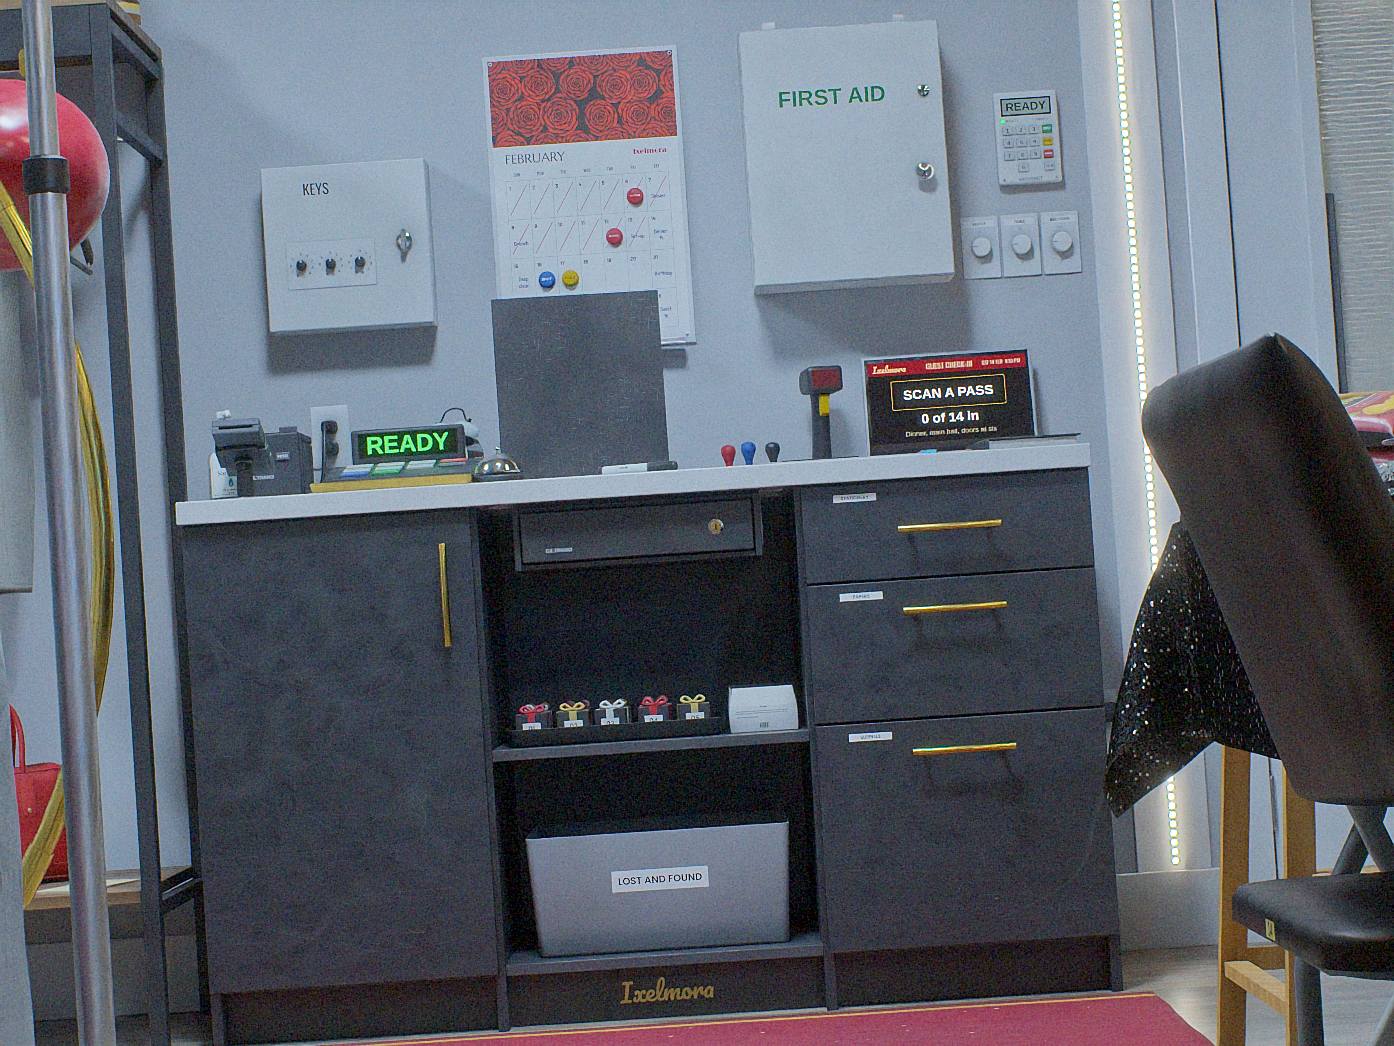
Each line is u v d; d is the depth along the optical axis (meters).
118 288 5.186
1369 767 1.894
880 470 5.114
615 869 5.194
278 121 5.757
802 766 5.640
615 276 5.738
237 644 5.128
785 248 5.595
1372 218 5.769
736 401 5.739
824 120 5.602
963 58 5.757
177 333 5.715
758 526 5.164
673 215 5.741
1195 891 5.696
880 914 5.112
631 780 5.686
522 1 5.762
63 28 5.200
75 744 3.148
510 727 5.379
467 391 5.741
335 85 5.758
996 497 5.132
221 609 5.130
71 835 3.149
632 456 5.325
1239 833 4.031
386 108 5.757
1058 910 5.112
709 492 5.179
